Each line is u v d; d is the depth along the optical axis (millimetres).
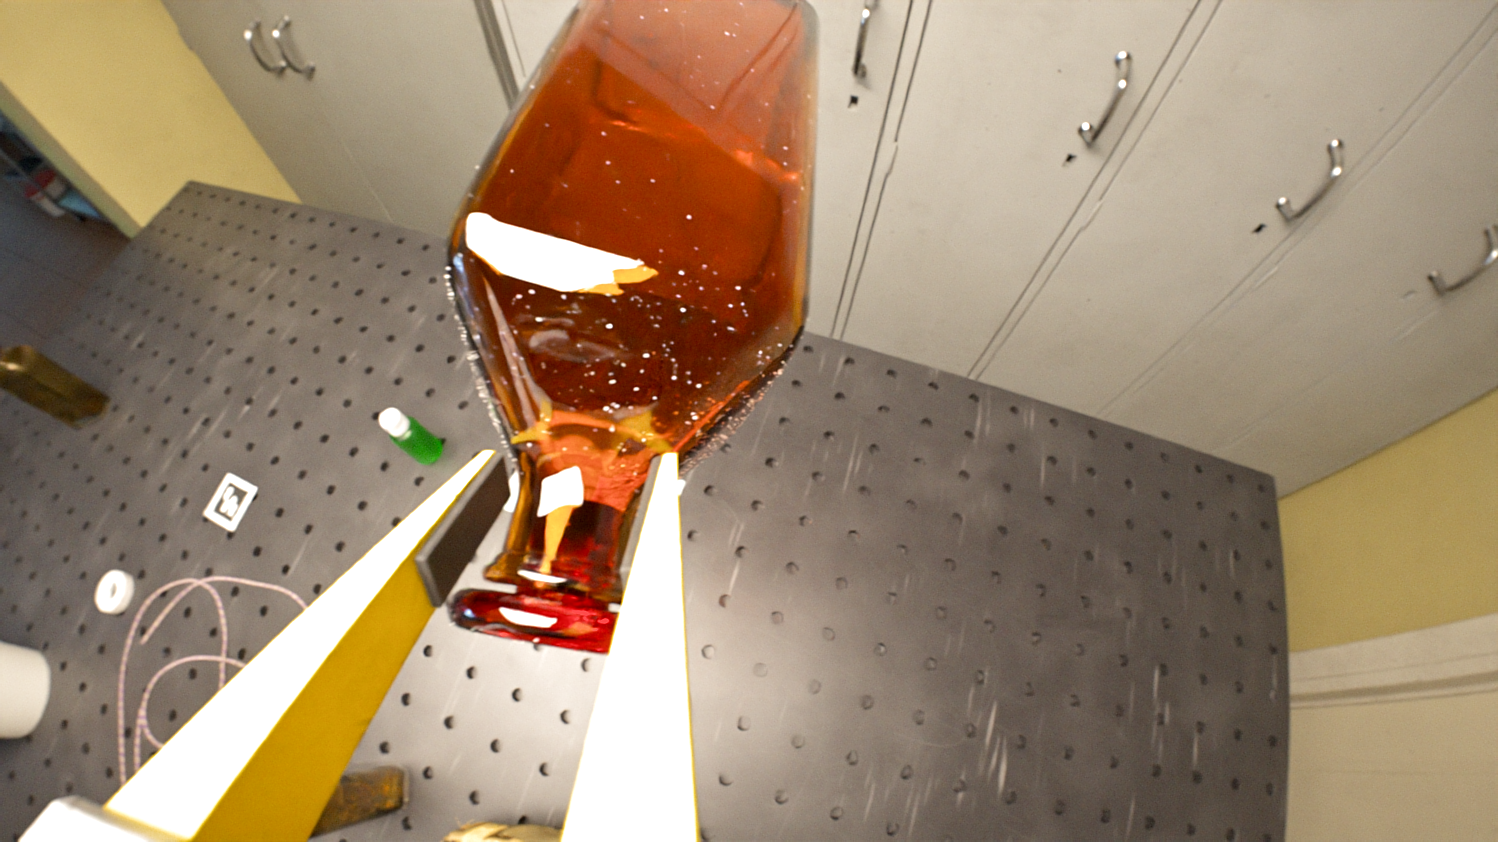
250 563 503
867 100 677
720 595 512
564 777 428
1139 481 571
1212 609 497
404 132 972
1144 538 538
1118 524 547
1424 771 619
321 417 593
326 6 741
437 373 625
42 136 706
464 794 415
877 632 496
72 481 533
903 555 544
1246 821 390
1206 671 466
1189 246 677
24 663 391
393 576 68
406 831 395
